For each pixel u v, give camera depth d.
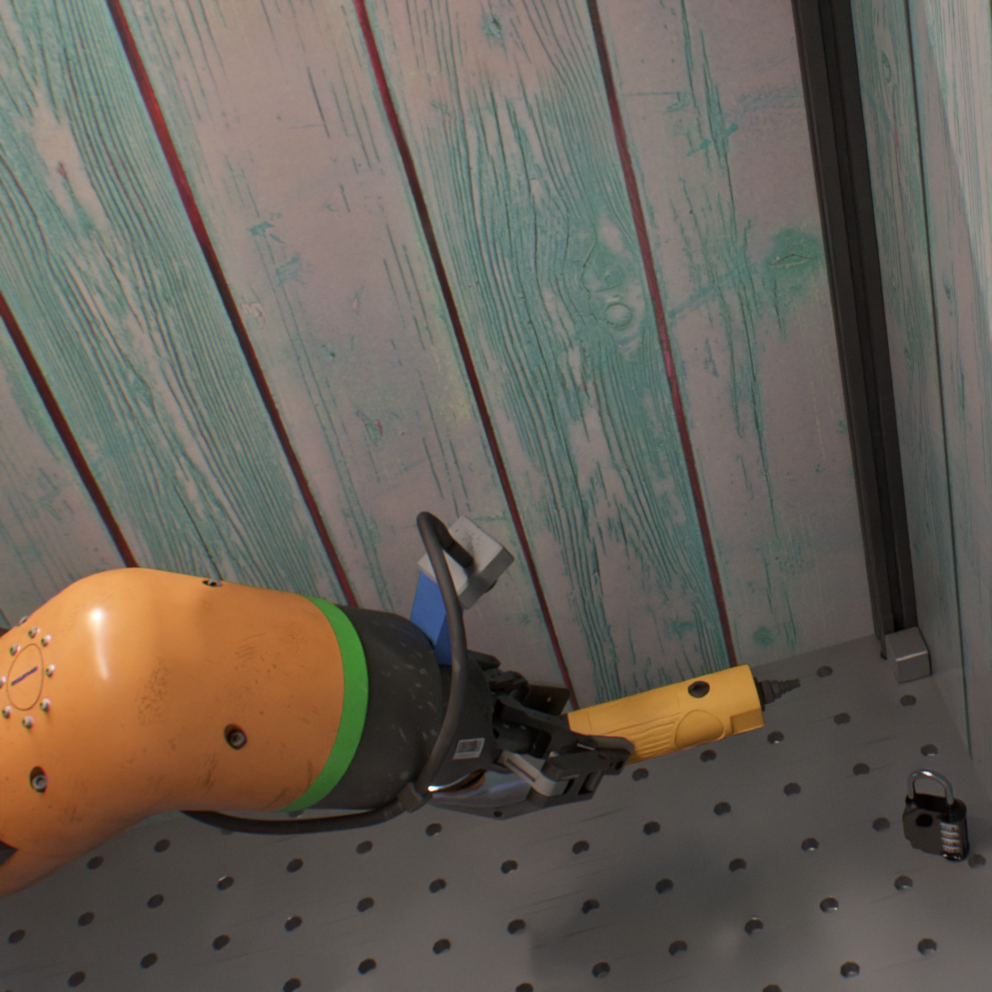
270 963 0.985
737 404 1.024
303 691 0.647
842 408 1.048
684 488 1.052
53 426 0.904
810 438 1.055
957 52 0.671
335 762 0.667
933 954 0.934
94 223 0.841
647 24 0.861
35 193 0.823
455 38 0.837
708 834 1.034
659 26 0.864
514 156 0.885
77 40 0.784
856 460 1.063
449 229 0.900
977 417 0.801
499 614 1.072
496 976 0.958
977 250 0.720
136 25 0.788
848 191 0.929
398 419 0.963
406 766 0.706
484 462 0.998
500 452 0.997
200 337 0.897
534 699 0.879
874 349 0.991
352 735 0.670
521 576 1.058
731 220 0.945
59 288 0.857
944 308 0.815
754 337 0.998
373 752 0.685
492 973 0.960
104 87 0.801
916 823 0.982
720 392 1.015
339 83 0.834
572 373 0.978
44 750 0.586
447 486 1.001
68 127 0.808
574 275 0.939
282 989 0.967
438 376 0.954
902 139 0.814
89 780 0.589
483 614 1.069
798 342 1.009
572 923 0.986
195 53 0.804
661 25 0.864
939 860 0.992
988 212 0.686
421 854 1.048
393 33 0.827
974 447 0.824
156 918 1.026
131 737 0.582
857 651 1.163
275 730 0.634
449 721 0.695
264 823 0.726
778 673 1.154
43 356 0.877
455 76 0.850
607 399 0.995
